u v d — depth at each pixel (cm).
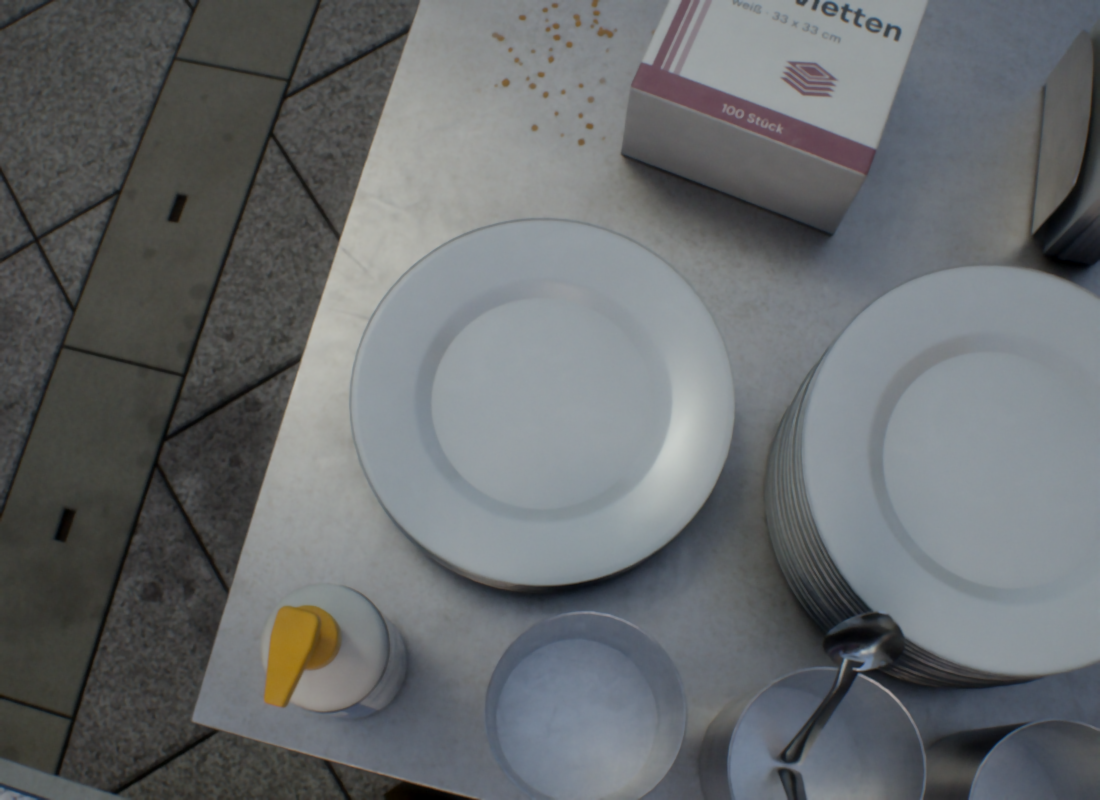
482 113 89.4
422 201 87.3
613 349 79.7
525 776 75.1
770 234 86.6
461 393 78.8
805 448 68.3
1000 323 71.3
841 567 66.3
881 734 70.0
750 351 83.9
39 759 156.5
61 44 189.6
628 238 80.3
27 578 163.9
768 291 85.2
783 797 74.7
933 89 90.3
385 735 76.2
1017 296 71.4
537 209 87.1
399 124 89.1
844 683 64.7
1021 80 90.6
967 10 92.5
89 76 187.7
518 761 75.3
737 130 78.9
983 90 90.3
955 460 69.6
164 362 173.3
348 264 85.8
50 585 163.6
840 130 78.4
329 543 79.8
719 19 81.0
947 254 86.2
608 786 74.9
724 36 80.6
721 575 79.3
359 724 76.4
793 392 83.0
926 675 70.2
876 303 70.9
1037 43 91.7
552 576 73.8
